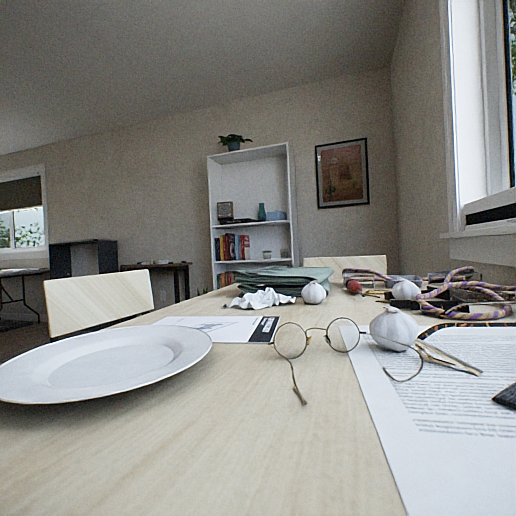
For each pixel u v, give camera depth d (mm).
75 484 154
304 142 2769
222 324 464
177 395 245
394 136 2467
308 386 249
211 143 3093
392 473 151
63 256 3679
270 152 2711
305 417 204
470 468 151
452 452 163
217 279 2798
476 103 1081
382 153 2548
